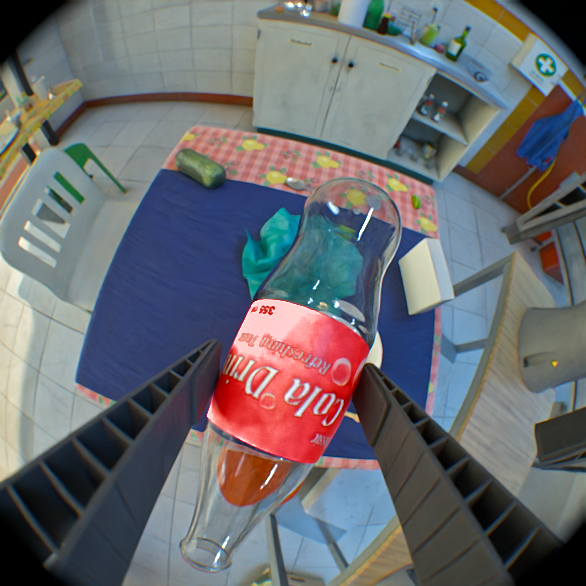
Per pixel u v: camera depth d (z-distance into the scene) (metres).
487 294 1.449
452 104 1.222
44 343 0.974
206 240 0.474
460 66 0.834
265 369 0.085
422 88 0.940
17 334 0.939
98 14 0.607
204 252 0.467
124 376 0.378
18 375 0.869
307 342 0.088
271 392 0.081
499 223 1.710
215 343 0.101
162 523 0.810
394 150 1.548
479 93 0.821
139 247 0.452
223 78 1.433
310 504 0.765
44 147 1.358
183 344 0.412
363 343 0.098
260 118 1.393
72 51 0.854
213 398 0.093
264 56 0.962
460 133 1.201
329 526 0.805
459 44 0.704
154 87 1.480
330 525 0.807
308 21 0.725
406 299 0.494
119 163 1.378
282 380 0.083
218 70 1.362
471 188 1.772
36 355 0.940
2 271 1.012
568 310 0.357
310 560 0.835
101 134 1.455
